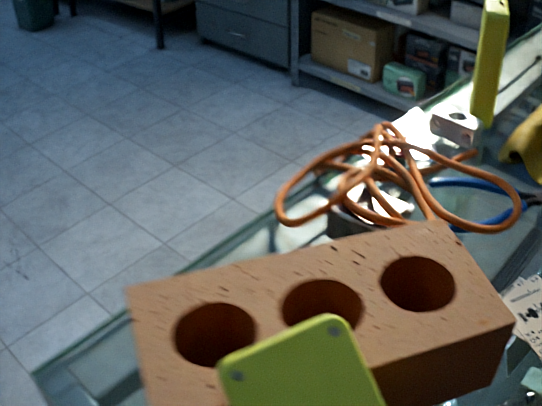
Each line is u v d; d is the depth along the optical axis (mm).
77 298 1755
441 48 2363
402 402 361
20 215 2061
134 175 2236
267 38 2779
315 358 298
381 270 384
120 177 2227
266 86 2757
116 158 2326
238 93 2709
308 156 2315
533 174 570
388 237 409
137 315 357
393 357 331
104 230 1996
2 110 2672
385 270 392
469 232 509
